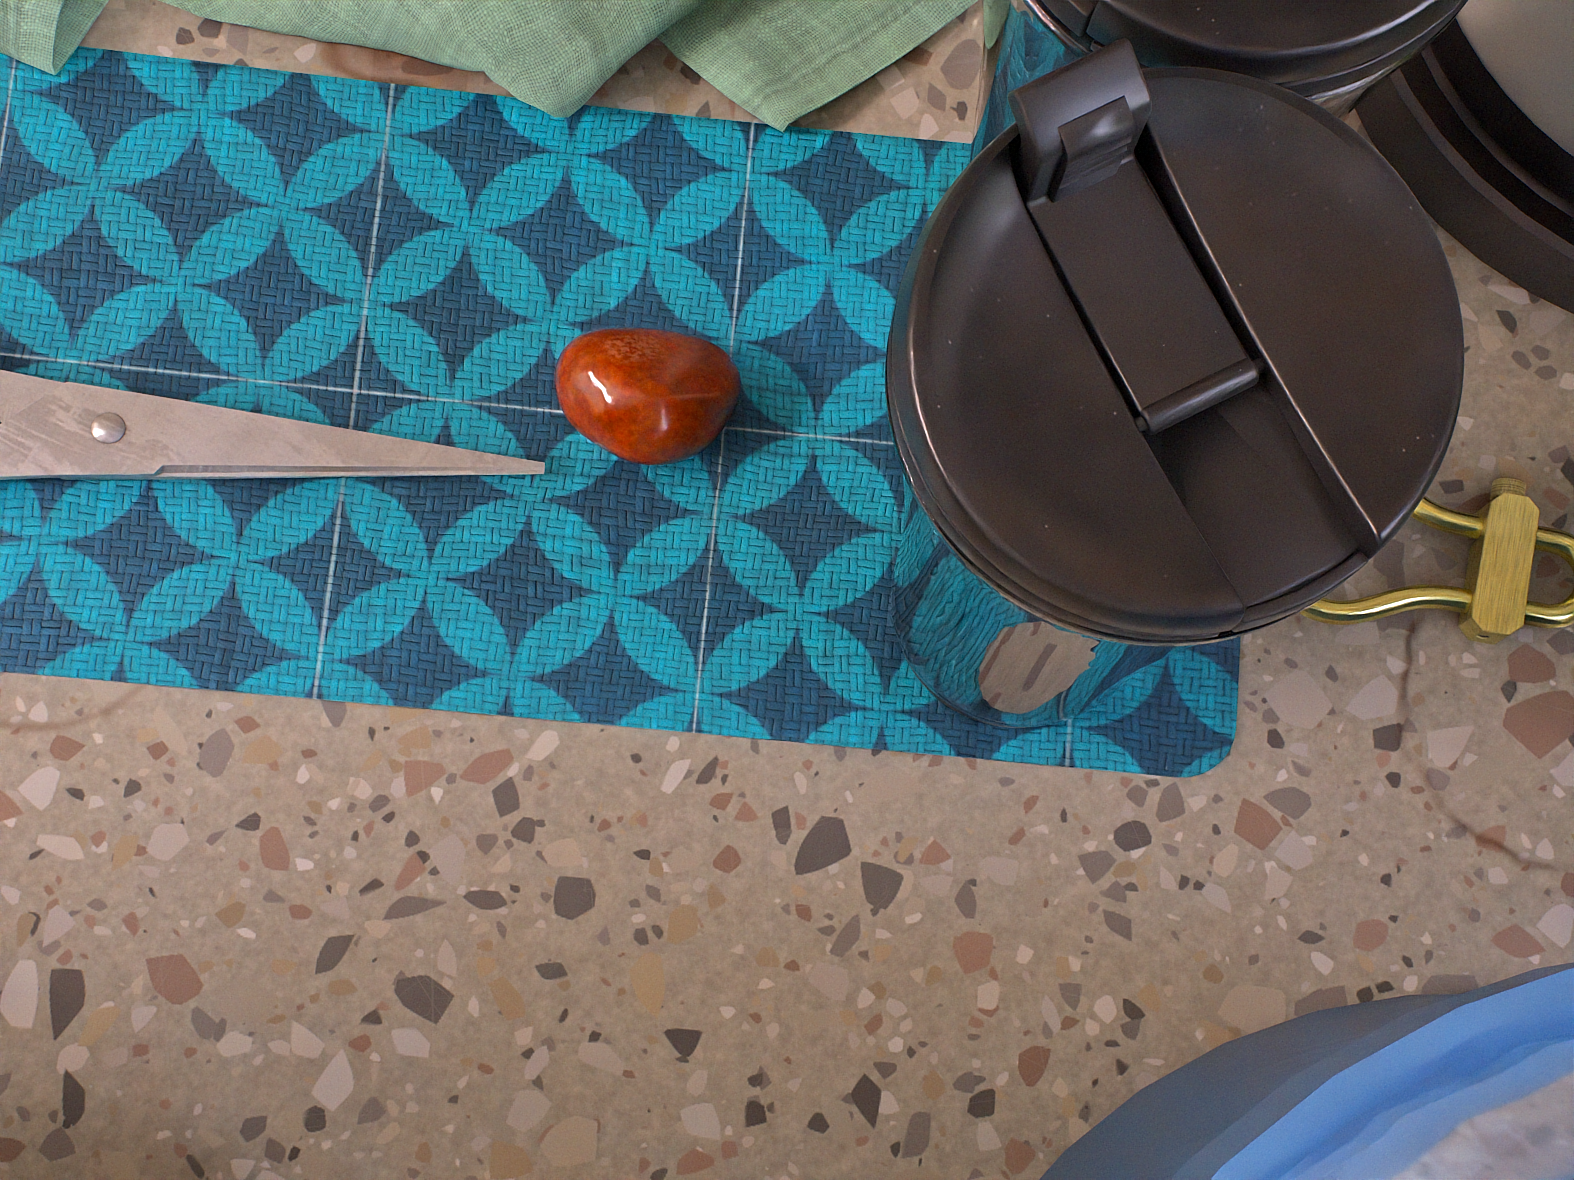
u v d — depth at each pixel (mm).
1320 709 451
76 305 456
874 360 461
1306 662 453
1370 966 441
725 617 448
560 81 453
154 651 442
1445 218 468
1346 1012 423
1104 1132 422
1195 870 444
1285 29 300
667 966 436
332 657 444
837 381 460
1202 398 291
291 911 435
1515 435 465
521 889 438
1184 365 293
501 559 449
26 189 461
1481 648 455
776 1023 434
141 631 443
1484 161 456
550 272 462
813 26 473
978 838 443
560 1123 429
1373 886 445
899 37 474
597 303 461
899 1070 433
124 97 465
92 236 459
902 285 292
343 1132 427
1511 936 444
